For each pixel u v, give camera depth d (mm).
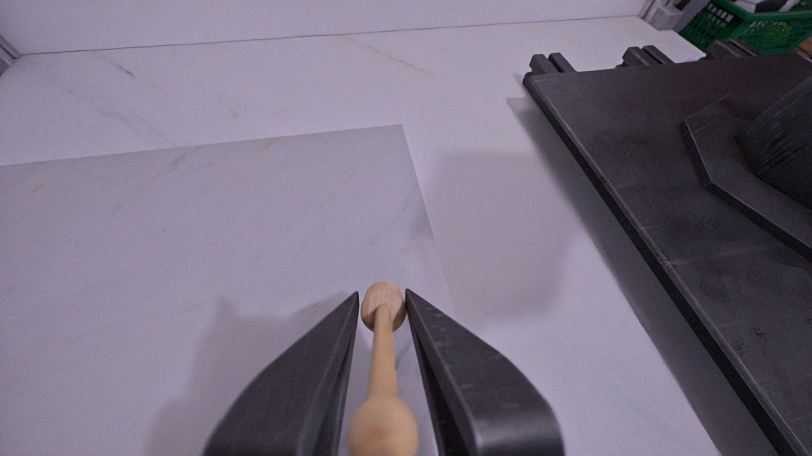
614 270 265
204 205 290
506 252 272
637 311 246
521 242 278
